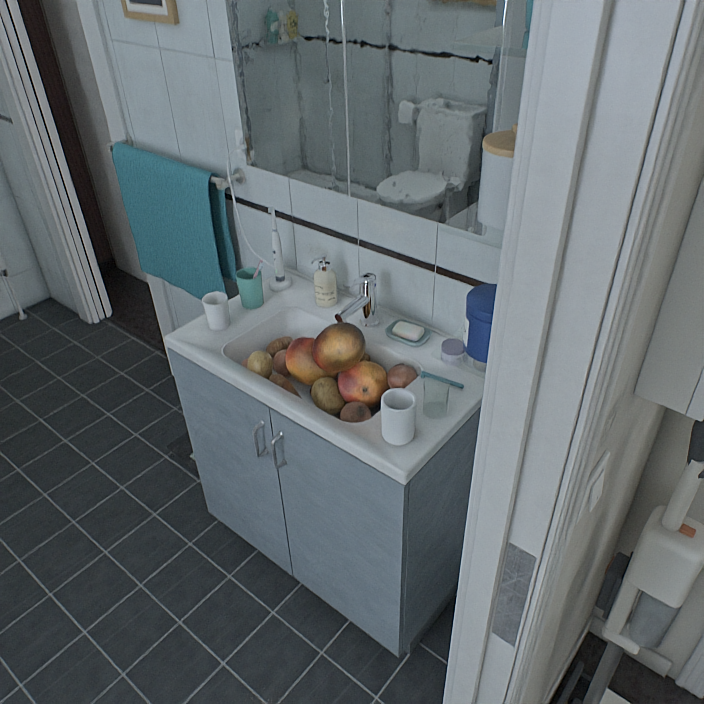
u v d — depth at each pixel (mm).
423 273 1602
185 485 2345
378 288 1737
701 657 1613
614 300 560
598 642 1818
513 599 866
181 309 2550
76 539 2161
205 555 2095
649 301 724
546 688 1571
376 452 1310
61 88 3118
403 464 1281
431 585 1684
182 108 1915
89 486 2354
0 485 2370
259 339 1734
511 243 593
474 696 1060
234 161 1875
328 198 1694
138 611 1937
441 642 1831
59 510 2266
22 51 2518
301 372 1585
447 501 1528
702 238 726
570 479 702
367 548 1510
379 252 1667
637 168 487
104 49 2007
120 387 2823
